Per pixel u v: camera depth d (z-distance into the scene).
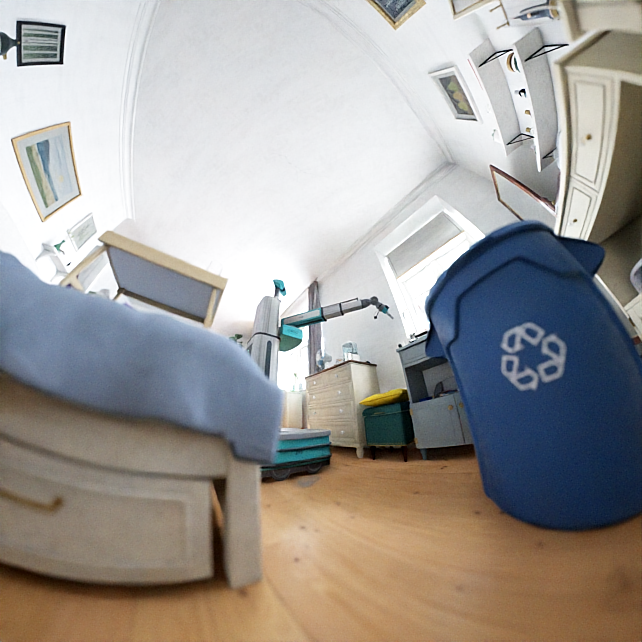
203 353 0.308
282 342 1.424
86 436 0.122
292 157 1.494
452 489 0.380
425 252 1.805
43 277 0.590
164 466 0.181
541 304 0.219
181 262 0.485
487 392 0.312
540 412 0.179
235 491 0.222
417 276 1.965
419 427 0.853
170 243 2.205
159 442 0.196
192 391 0.256
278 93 0.930
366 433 1.104
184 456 0.209
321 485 0.646
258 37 0.483
